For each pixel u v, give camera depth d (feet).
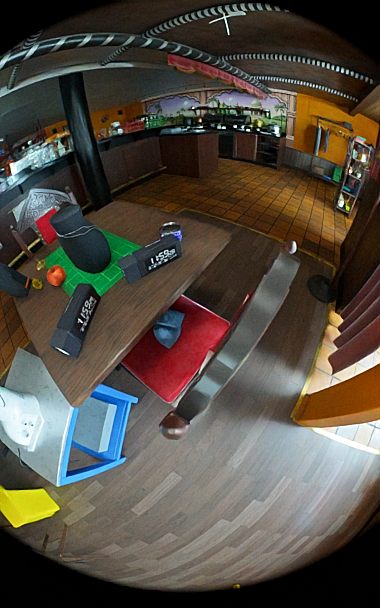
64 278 1.835
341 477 1.440
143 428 2.860
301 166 11.770
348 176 8.912
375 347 1.828
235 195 8.274
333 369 2.921
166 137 8.927
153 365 2.172
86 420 2.272
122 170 8.620
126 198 9.031
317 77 2.640
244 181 9.628
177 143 8.932
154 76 5.933
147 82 7.039
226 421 2.865
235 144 12.003
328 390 2.296
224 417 2.918
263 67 3.685
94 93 6.459
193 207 7.610
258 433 2.631
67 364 1.289
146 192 9.250
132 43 1.399
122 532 1.178
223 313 4.318
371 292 2.386
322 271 4.898
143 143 8.531
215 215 7.058
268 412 2.859
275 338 3.801
